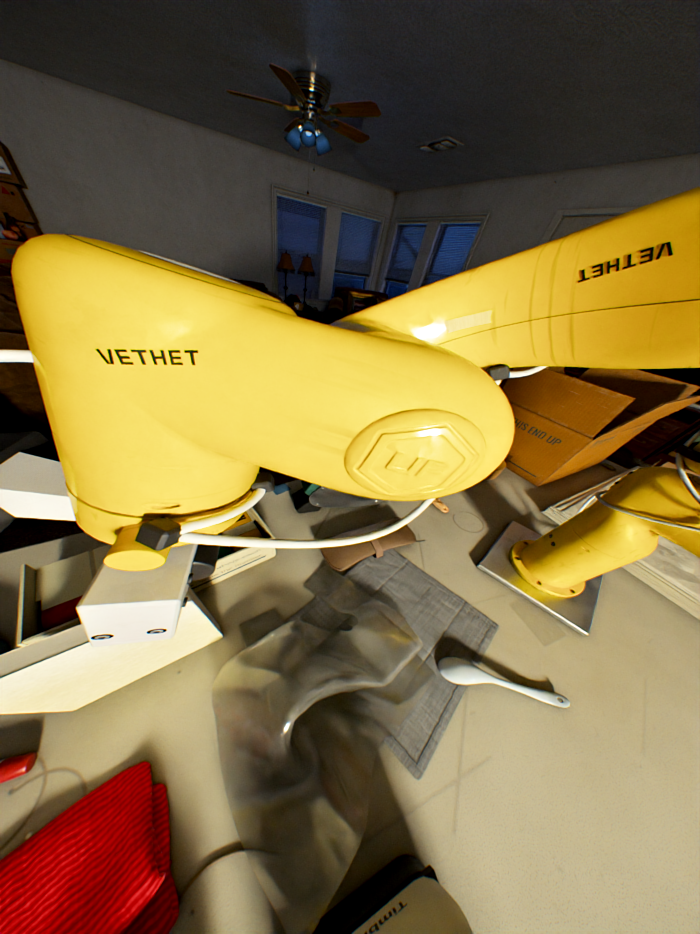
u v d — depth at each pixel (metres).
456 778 0.293
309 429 0.077
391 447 0.077
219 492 0.114
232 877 0.231
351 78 1.800
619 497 0.361
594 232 0.112
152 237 3.327
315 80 1.824
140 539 0.100
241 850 0.240
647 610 0.488
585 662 0.404
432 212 3.791
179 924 0.212
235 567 0.428
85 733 0.286
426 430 0.073
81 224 3.010
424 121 2.164
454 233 3.659
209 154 3.059
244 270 3.989
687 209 0.093
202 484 0.104
